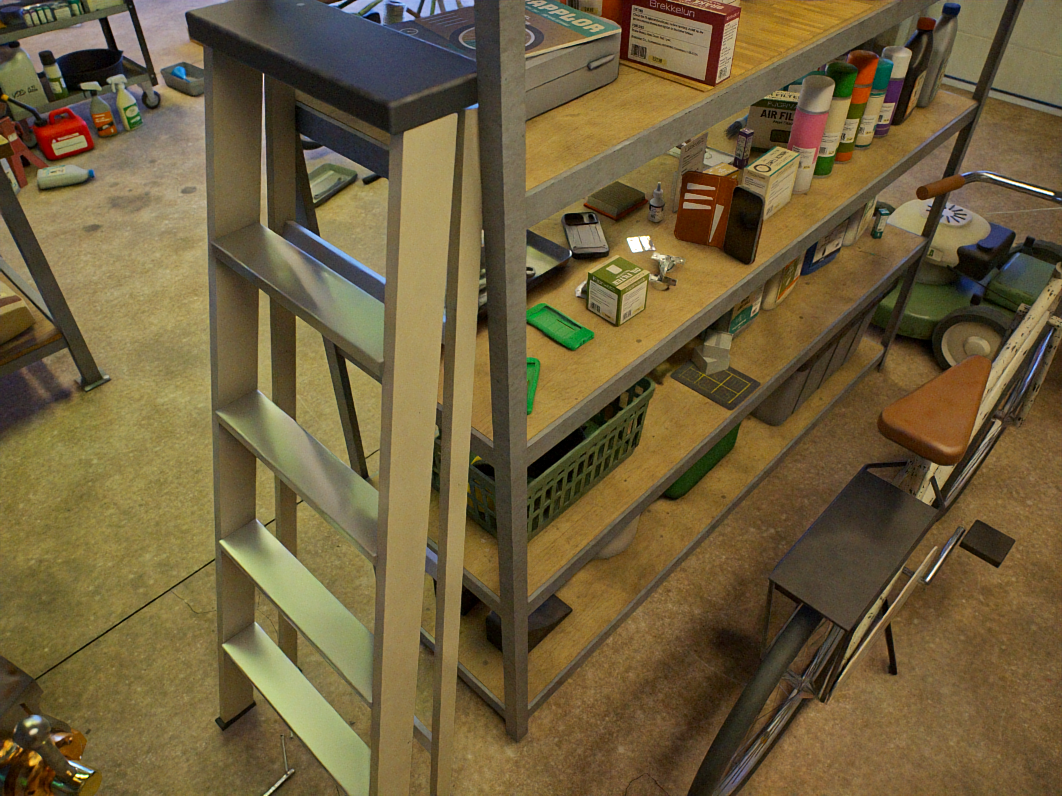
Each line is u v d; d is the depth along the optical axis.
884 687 1.946
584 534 1.646
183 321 3.007
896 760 1.819
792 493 2.391
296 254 1.137
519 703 1.736
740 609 2.105
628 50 1.237
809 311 2.188
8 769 1.490
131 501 2.378
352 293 1.069
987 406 1.803
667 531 2.179
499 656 1.913
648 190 1.816
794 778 1.792
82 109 4.382
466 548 1.621
